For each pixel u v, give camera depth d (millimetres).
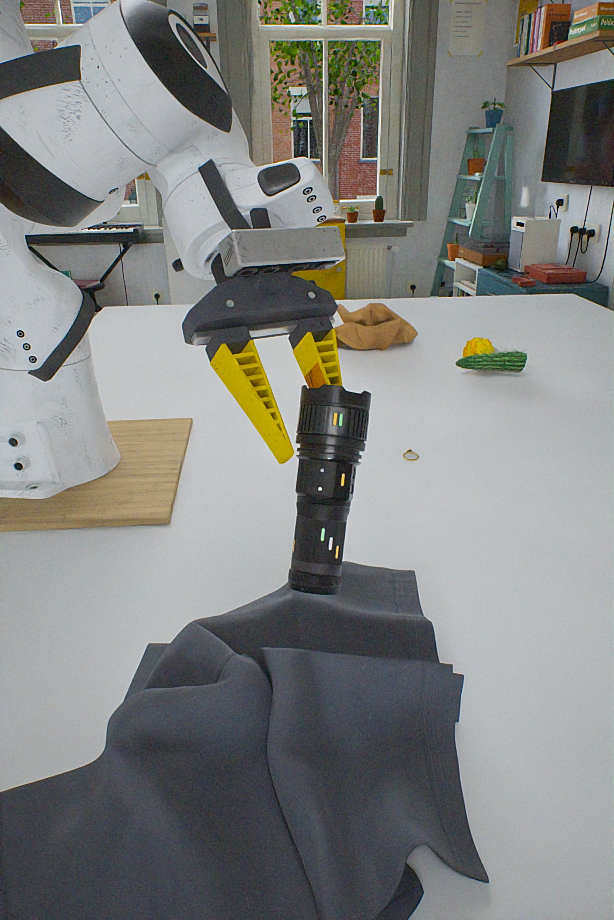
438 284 4611
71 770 429
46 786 418
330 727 439
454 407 1039
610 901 351
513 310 1675
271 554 662
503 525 708
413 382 1156
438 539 684
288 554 662
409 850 338
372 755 434
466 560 648
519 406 1039
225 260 460
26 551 674
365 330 1317
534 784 417
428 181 4341
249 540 687
